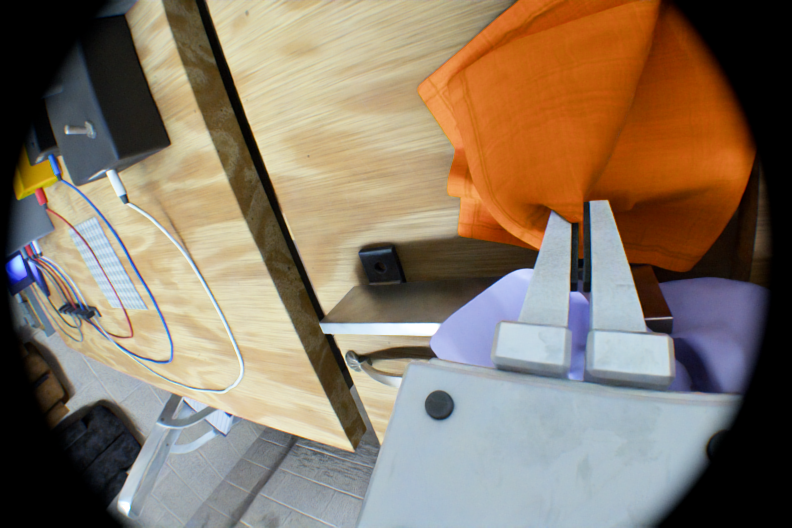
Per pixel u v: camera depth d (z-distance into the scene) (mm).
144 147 271
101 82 236
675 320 145
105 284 534
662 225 158
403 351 295
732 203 130
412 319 200
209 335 440
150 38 248
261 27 207
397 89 193
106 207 409
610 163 139
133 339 601
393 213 233
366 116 208
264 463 2326
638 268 172
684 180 128
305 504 1862
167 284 425
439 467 63
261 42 212
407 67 184
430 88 184
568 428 58
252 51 218
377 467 67
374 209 238
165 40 243
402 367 305
